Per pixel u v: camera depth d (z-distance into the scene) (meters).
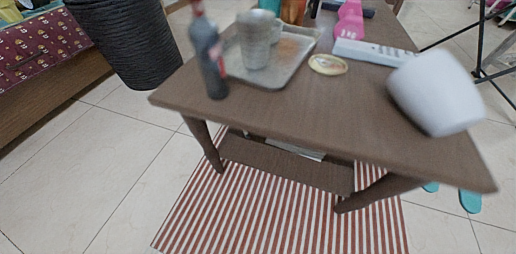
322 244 0.472
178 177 0.618
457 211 0.513
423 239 0.470
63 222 0.517
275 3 0.479
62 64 0.797
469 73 1.033
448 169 0.187
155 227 0.512
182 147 0.703
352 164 0.487
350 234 0.485
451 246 0.453
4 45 0.586
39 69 0.699
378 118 0.241
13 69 0.604
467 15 1.867
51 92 0.783
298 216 0.522
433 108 0.189
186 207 0.546
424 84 0.195
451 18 1.762
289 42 0.402
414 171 0.192
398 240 0.469
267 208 0.540
